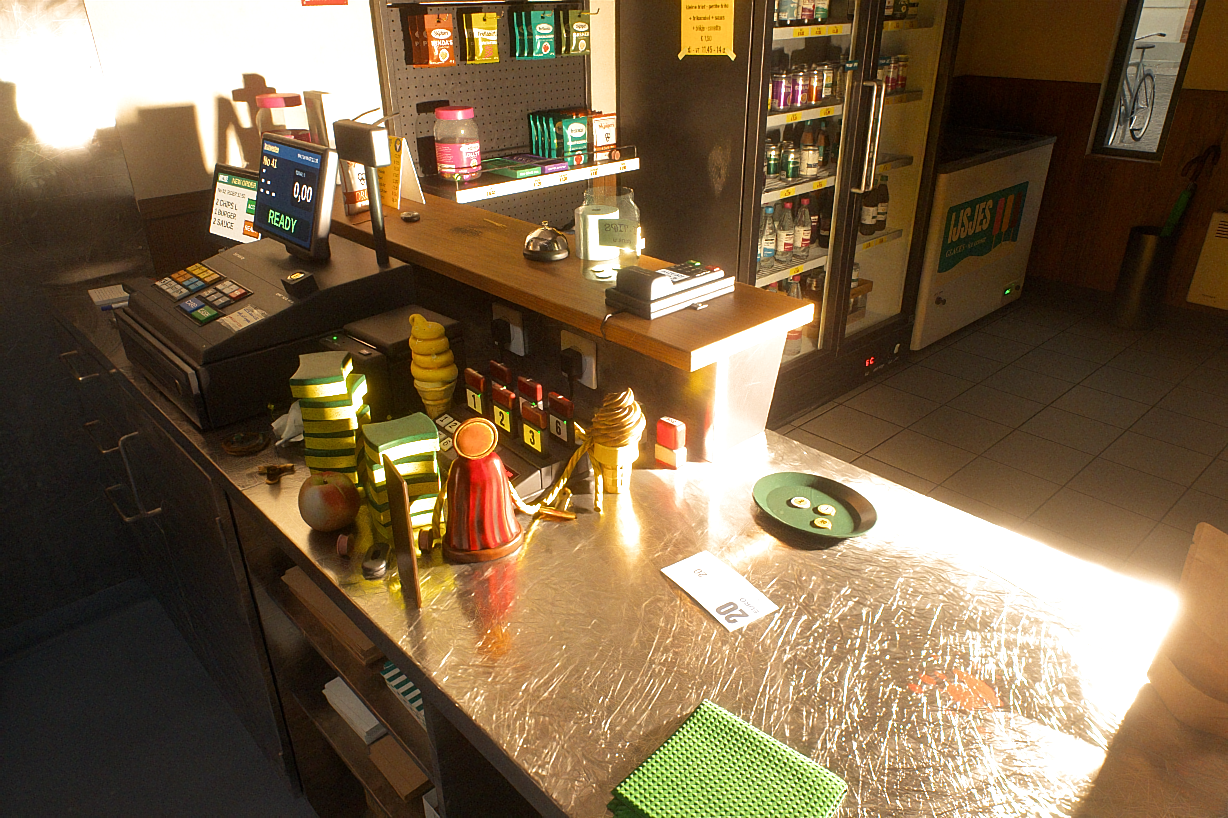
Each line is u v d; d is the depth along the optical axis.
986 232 3.959
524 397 1.269
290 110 2.252
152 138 2.053
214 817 1.788
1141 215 4.211
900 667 0.886
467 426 0.998
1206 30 3.792
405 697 1.172
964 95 4.660
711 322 1.213
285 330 1.416
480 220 1.764
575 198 2.971
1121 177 4.223
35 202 1.935
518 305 1.519
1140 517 2.744
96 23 1.903
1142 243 4.035
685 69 2.704
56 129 1.917
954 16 3.144
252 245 1.693
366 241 1.708
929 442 3.209
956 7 3.129
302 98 2.263
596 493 1.165
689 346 1.133
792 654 0.905
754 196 2.670
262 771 1.892
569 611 0.972
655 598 0.991
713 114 2.679
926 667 0.886
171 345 1.422
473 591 1.007
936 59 3.245
